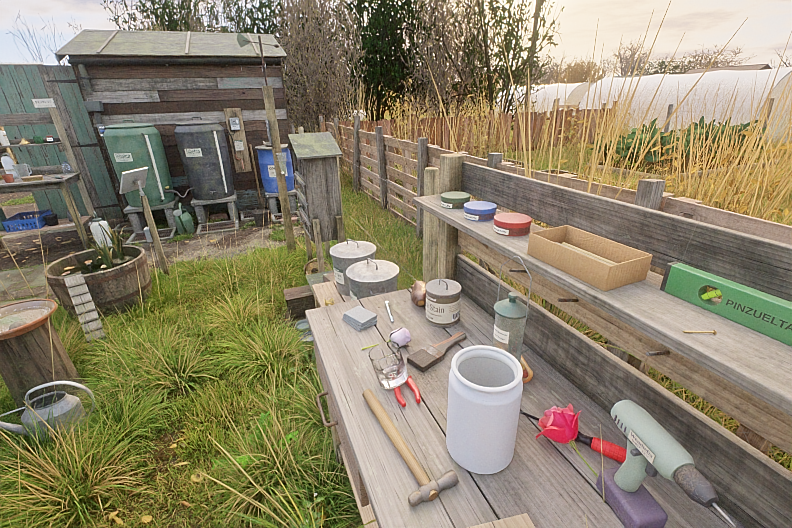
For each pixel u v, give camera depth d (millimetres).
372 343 1149
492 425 683
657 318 584
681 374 697
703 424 676
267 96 3158
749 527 635
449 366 1042
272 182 5253
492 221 1049
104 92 4647
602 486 691
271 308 2931
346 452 940
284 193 3506
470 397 676
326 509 1432
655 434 585
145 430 1892
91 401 2037
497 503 690
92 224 4203
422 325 1232
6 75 4352
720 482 666
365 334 1193
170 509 1509
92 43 4832
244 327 2648
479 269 1286
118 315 2779
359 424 865
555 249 752
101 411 1862
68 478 1517
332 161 2794
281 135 5576
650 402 767
